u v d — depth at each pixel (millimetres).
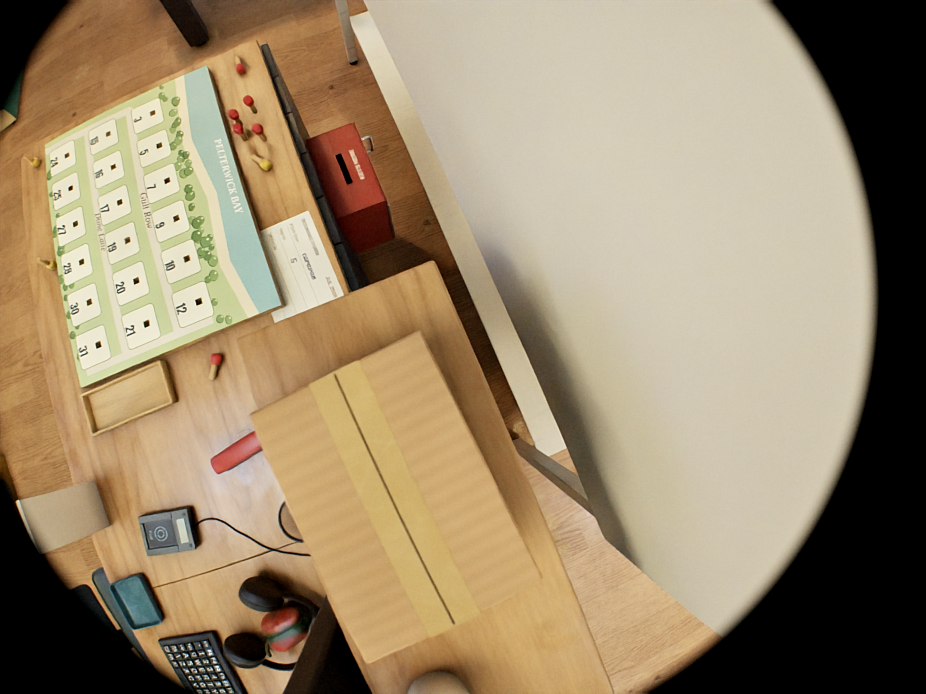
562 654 395
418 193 1631
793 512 220
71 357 773
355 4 1822
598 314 413
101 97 1738
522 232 531
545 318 571
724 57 173
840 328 162
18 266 1578
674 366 315
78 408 753
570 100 316
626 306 355
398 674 392
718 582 336
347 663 485
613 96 266
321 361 458
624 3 218
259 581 665
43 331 783
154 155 831
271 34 1790
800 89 141
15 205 1636
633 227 304
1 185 1659
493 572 316
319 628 502
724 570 321
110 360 746
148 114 851
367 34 1514
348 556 319
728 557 311
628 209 301
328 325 466
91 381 738
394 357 350
